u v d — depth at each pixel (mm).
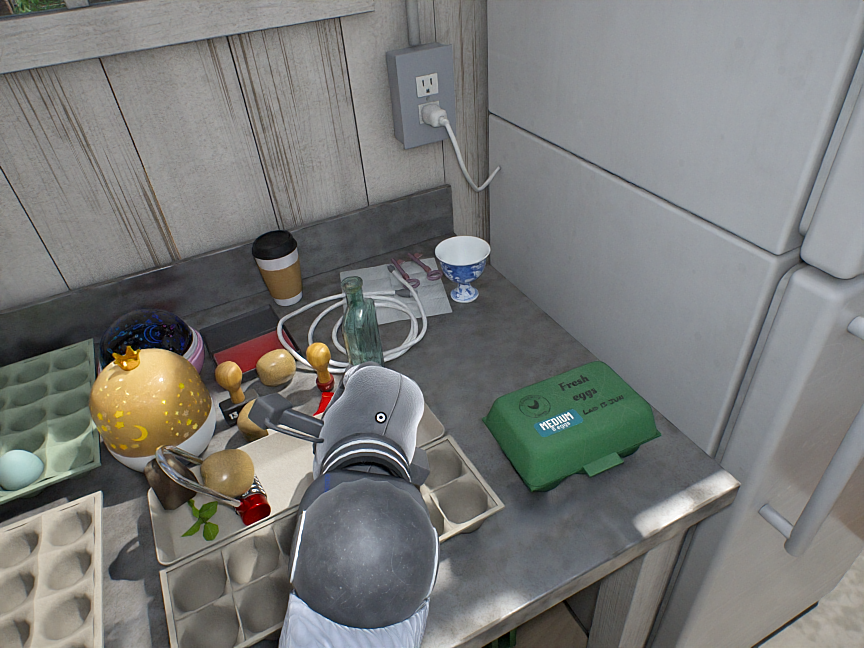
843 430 701
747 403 633
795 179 498
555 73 741
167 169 776
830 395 615
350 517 277
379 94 853
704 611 871
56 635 501
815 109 463
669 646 965
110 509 612
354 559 266
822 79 451
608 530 550
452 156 967
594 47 663
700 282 635
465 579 522
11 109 667
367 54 814
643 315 742
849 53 430
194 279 860
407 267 947
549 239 885
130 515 604
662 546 653
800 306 534
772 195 523
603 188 731
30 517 577
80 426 697
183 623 478
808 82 461
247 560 544
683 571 854
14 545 569
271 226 887
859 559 1391
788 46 466
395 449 369
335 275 946
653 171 644
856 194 457
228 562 522
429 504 553
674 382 731
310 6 735
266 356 721
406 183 954
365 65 821
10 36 620
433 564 290
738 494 692
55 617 508
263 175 839
